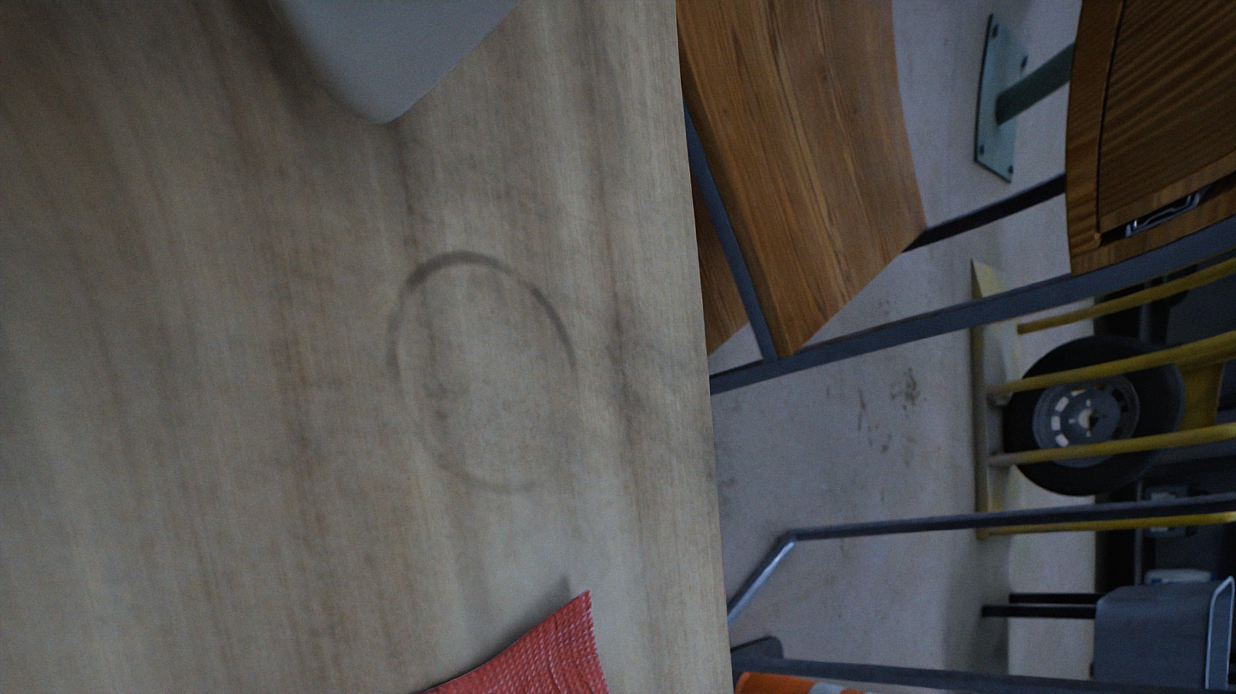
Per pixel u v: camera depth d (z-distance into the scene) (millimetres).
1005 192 2563
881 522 1592
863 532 1619
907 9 1963
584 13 189
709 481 238
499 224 176
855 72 973
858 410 1947
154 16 129
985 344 2422
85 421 123
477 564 179
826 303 961
